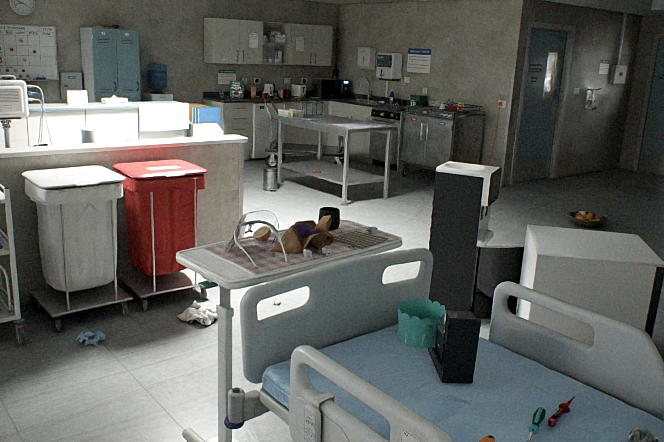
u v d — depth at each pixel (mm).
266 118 9379
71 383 3171
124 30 7941
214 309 4136
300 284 2245
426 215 6765
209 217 4763
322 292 2321
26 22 7624
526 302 3694
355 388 1635
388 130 7144
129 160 4269
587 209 7378
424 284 2683
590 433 1852
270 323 2201
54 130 5601
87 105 5771
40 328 3748
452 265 4135
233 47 9094
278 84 10100
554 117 8901
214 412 2983
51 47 7852
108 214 3788
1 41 7488
